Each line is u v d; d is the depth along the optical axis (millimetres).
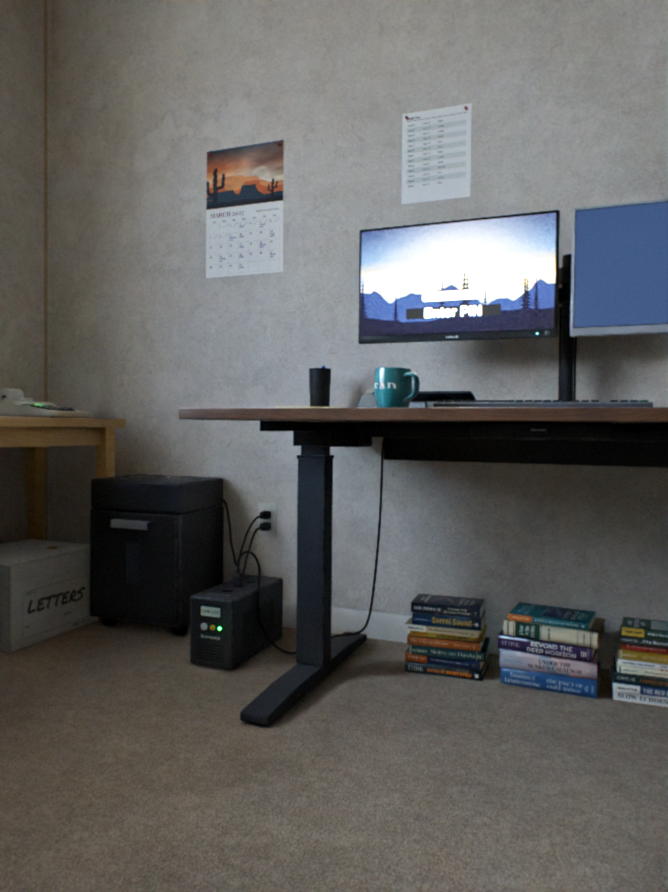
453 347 2135
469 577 2131
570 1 1990
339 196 2263
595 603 1998
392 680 1869
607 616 1987
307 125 2299
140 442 2573
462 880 1046
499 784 1329
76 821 1191
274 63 2339
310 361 2313
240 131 2392
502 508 2090
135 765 1389
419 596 2003
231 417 1537
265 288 2369
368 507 2248
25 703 1691
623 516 1966
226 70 2408
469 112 2101
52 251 2709
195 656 1961
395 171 2191
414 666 1928
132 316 2575
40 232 2655
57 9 2675
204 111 2444
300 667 1843
